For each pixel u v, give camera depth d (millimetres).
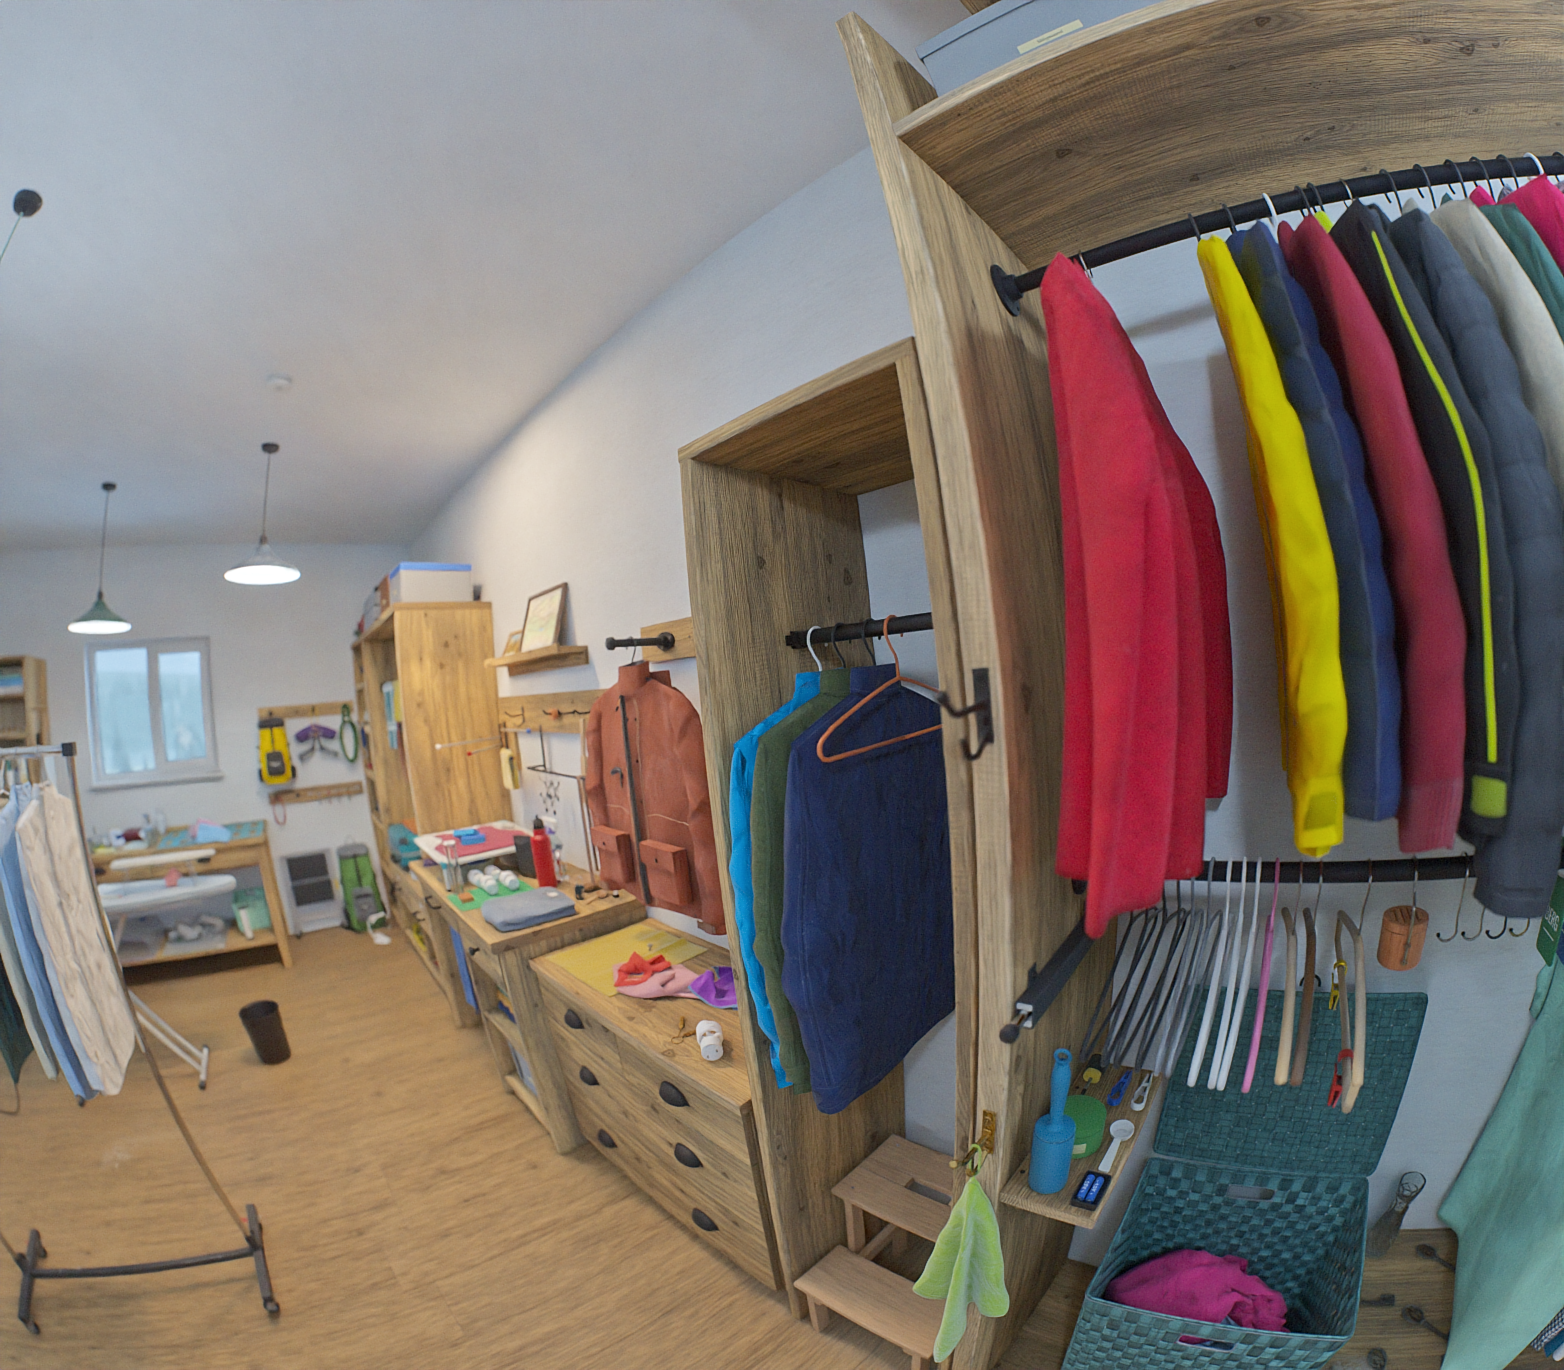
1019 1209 614
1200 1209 625
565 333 1863
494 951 1531
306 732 3492
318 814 3506
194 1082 1409
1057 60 428
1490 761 261
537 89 839
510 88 816
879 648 1242
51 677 2101
